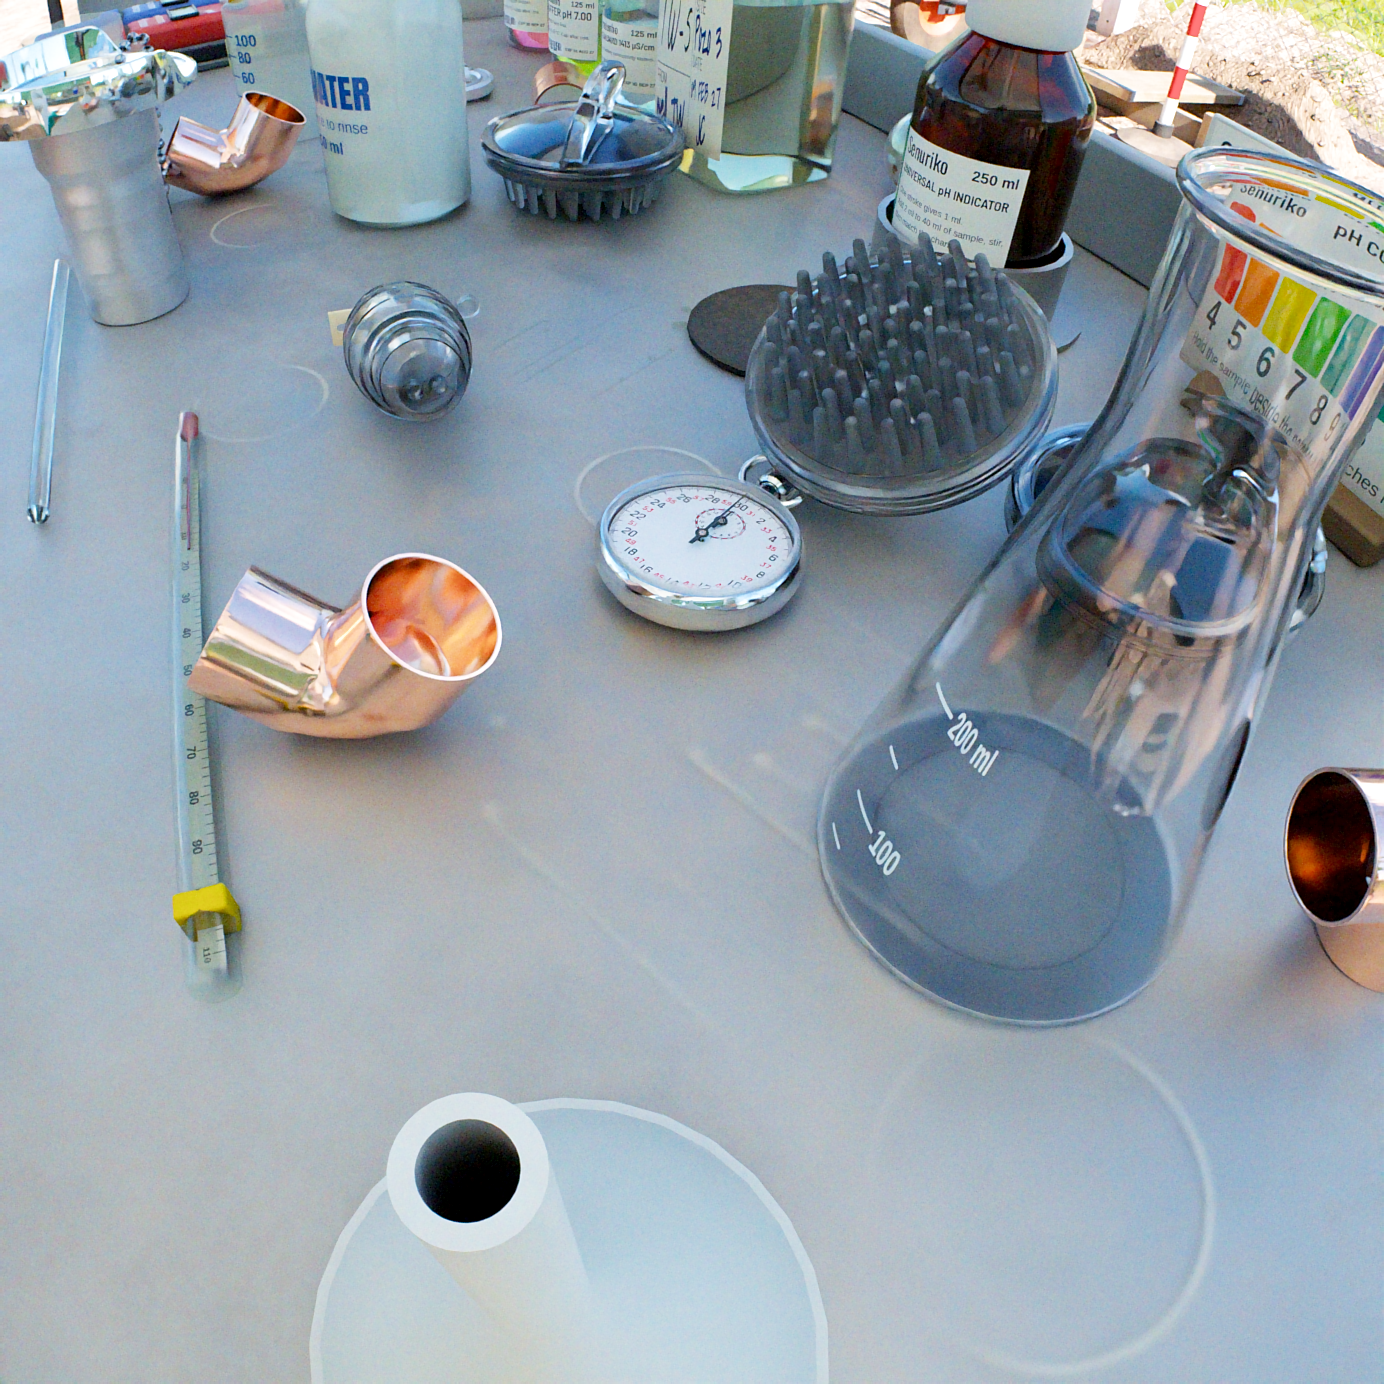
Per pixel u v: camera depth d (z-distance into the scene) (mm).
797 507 287
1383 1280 154
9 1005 174
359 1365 125
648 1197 131
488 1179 68
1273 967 198
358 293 356
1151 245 394
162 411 302
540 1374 97
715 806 218
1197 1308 152
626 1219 120
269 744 220
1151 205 386
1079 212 419
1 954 180
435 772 219
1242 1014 191
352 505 276
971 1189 167
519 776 220
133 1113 164
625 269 377
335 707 204
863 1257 158
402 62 340
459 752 223
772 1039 184
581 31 510
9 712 220
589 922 198
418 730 226
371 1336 123
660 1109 174
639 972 191
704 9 377
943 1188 167
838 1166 169
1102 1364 147
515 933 195
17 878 192
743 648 249
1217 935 203
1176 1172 169
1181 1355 147
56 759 213
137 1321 140
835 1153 170
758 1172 167
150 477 280
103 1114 163
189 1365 137
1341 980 197
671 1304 113
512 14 558
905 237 351
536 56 567
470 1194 69
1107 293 398
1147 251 397
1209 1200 165
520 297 358
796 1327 142
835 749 230
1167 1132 174
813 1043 184
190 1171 158
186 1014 177
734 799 220
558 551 268
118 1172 156
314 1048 176
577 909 200
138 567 255
